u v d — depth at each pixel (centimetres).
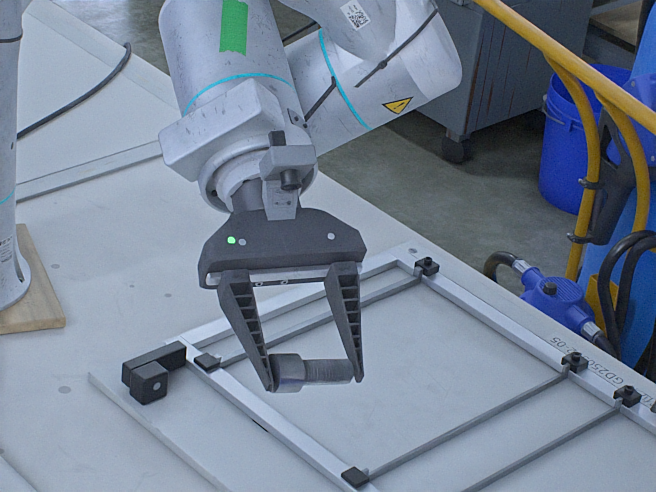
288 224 132.6
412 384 177.4
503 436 171.6
